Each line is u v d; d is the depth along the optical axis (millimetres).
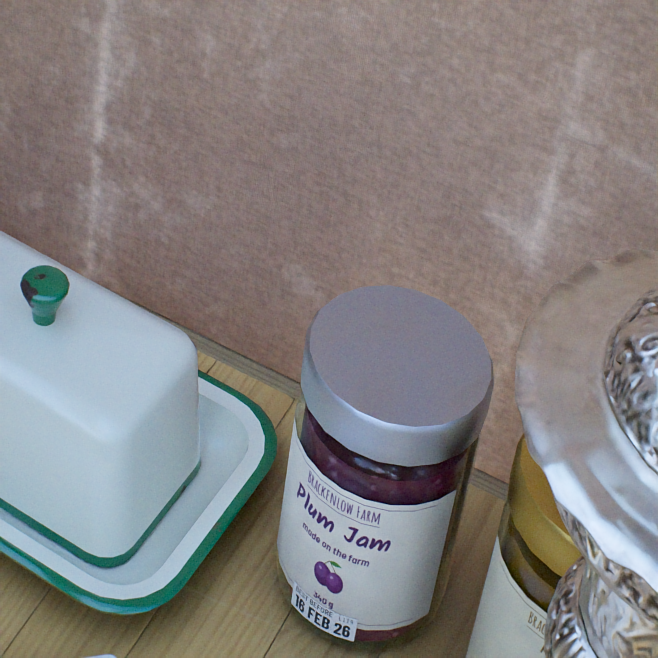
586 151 664
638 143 651
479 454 766
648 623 360
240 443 680
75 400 605
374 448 560
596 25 634
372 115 703
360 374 570
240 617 623
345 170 723
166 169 769
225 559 644
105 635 606
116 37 745
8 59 782
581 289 381
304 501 594
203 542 627
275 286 773
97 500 611
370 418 555
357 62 693
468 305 728
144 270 806
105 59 754
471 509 686
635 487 331
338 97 706
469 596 649
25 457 620
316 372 568
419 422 557
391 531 580
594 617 378
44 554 609
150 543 641
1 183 823
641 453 334
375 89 696
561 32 643
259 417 683
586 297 377
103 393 609
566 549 529
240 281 781
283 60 710
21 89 787
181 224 781
